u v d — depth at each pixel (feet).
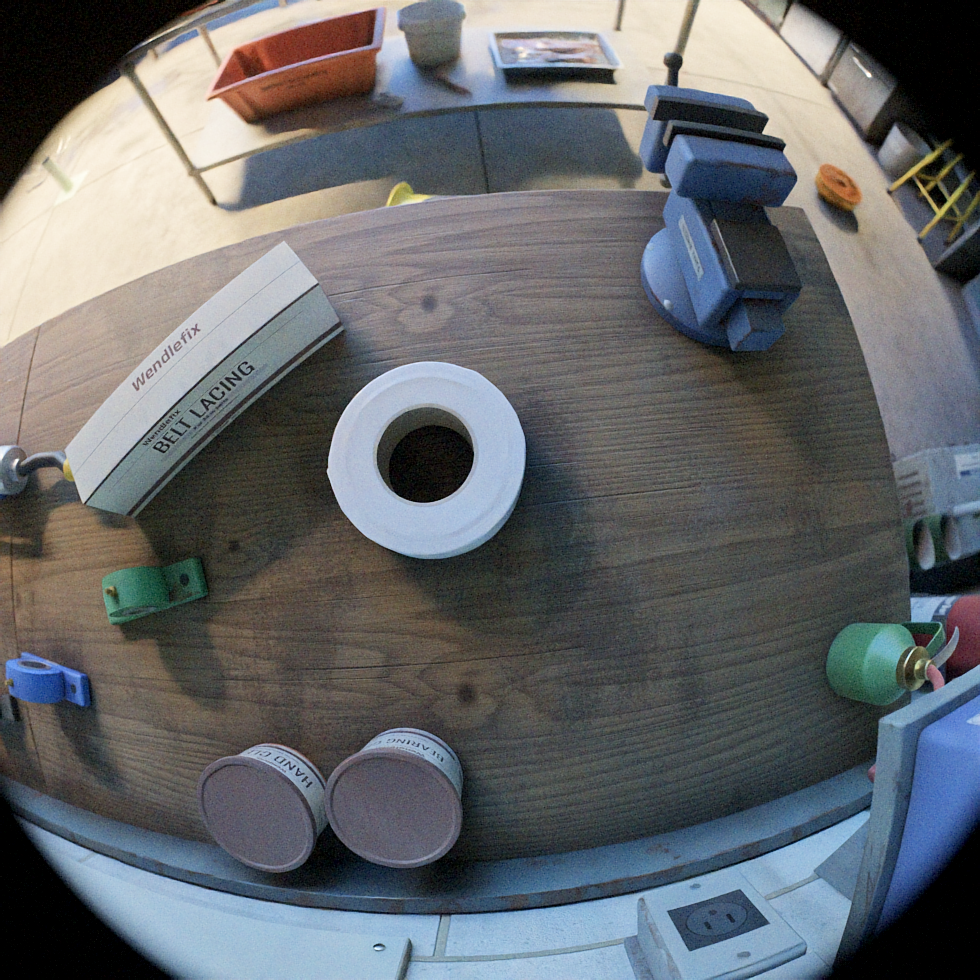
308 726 1.401
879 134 5.095
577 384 1.570
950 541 3.257
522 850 1.334
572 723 1.405
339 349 1.595
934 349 4.750
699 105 1.168
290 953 0.790
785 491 1.514
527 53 4.419
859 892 0.511
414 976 0.794
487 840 1.341
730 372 1.580
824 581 1.464
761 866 1.052
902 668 1.072
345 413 1.375
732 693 1.411
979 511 3.155
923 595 2.237
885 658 1.149
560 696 1.419
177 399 1.263
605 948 0.860
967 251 4.310
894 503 1.505
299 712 1.408
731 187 1.227
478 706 1.415
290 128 4.372
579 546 1.490
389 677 1.429
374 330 1.604
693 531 1.495
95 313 1.656
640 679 1.425
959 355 4.752
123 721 1.383
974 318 4.814
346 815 1.088
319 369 1.584
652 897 0.824
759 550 1.484
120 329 1.635
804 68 5.820
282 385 1.576
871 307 4.817
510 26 4.731
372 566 1.482
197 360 1.282
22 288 5.048
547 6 5.903
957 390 4.661
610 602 1.463
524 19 5.783
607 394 1.565
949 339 4.789
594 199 1.697
